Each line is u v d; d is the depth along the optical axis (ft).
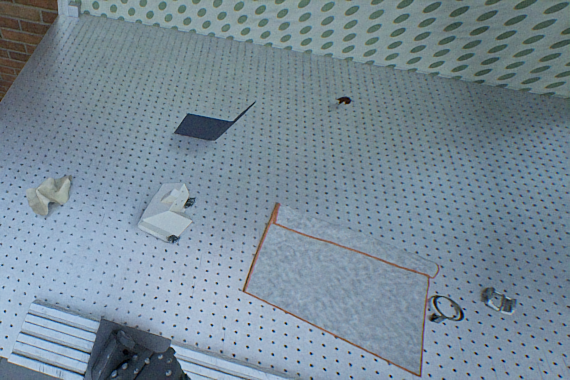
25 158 2.026
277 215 1.799
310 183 1.943
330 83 2.409
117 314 1.537
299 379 1.370
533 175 2.003
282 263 1.668
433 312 1.567
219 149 2.066
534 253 1.735
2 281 1.608
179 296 1.585
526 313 1.573
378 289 1.607
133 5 2.601
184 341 1.493
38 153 2.024
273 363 1.441
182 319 1.531
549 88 2.325
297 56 2.568
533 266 1.697
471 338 1.510
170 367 0.861
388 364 1.456
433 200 1.897
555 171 2.022
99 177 1.939
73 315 1.416
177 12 2.552
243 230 1.775
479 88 2.410
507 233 1.794
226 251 1.710
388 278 1.637
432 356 1.467
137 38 2.652
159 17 2.647
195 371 1.312
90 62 2.486
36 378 3.735
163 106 2.255
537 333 1.526
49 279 1.617
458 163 2.041
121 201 1.856
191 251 1.707
